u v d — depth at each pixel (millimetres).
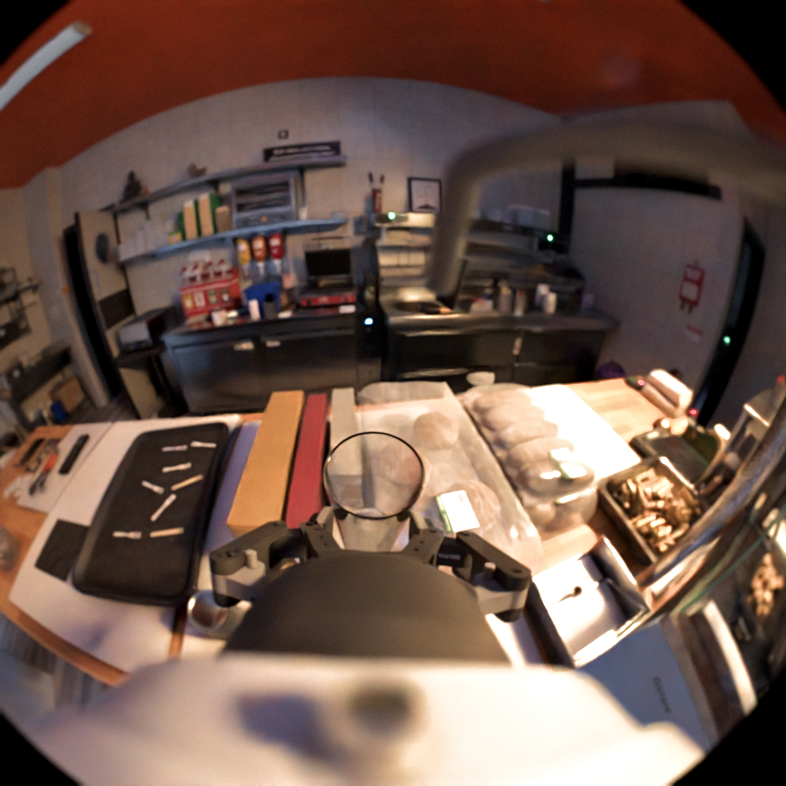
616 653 319
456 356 1902
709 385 2599
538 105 1536
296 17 620
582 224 2100
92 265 1499
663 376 804
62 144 819
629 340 1854
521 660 267
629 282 1734
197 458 654
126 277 2020
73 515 431
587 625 285
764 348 904
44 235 1333
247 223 1814
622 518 409
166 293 2219
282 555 134
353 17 680
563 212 2187
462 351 1887
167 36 423
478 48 911
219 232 1820
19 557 261
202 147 1585
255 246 2014
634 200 1399
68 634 187
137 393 2243
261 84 1357
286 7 513
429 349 1848
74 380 2106
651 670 199
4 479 441
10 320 1255
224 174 1571
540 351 1972
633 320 1775
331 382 2235
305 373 2162
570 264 2264
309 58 1103
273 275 2333
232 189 1648
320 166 1887
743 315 1084
